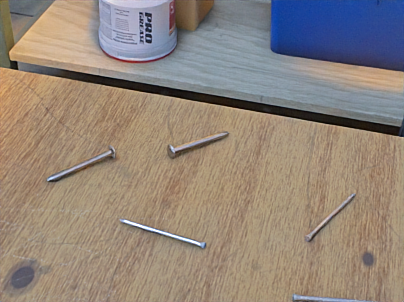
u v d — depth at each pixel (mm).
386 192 413
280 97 1538
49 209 390
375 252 375
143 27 1567
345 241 380
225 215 392
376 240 382
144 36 1582
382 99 1548
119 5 1538
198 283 353
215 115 466
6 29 1610
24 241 371
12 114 457
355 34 1596
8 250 365
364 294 352
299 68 1634
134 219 387
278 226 387
